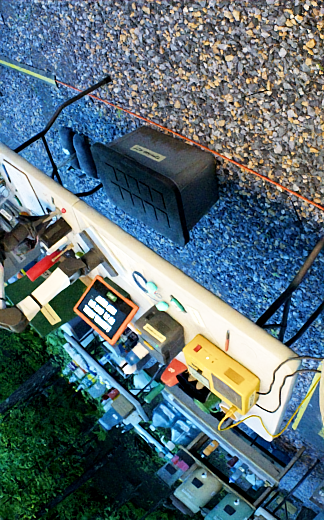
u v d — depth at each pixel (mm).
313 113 1411
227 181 2056
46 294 1444
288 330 2559
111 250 1471
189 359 1361
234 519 3623
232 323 1145
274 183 1797
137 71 1976
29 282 2044
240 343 1179
